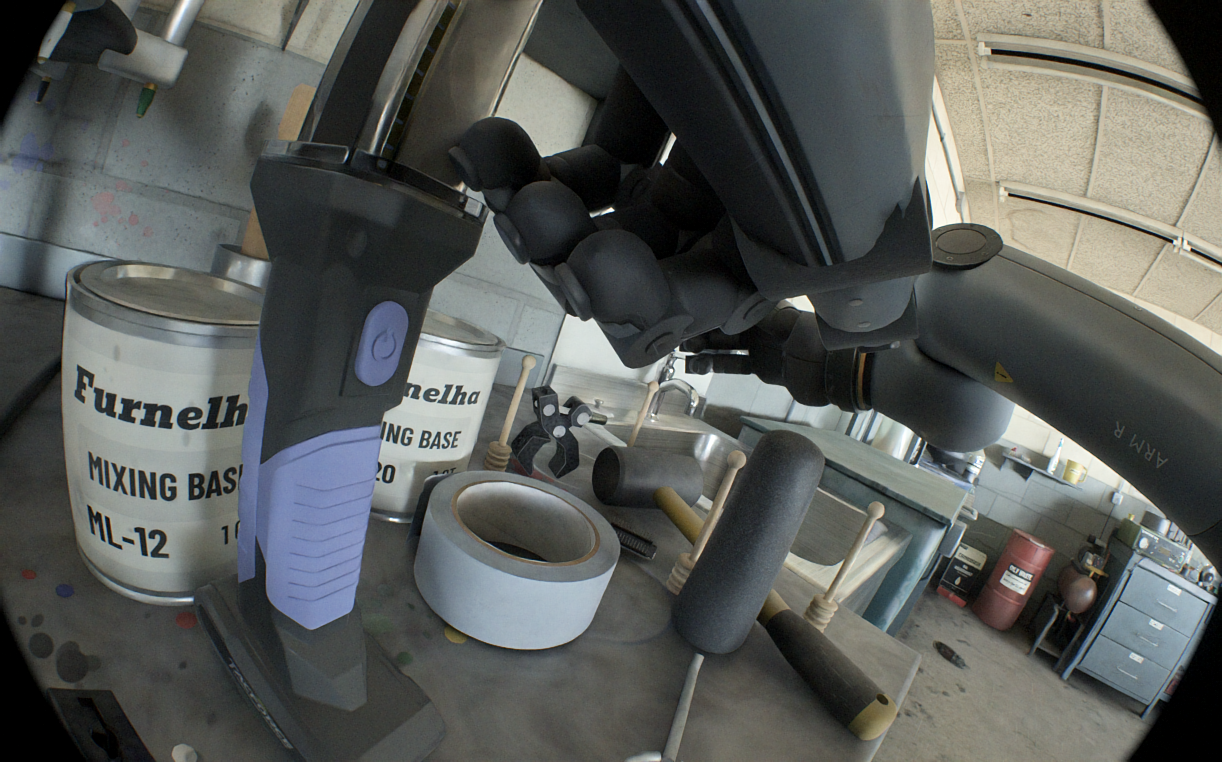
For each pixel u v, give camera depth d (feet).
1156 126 2.686
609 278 0.212
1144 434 0.303
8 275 0.703
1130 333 0.335
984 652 6.012
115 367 0.324
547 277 0.280
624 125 0.306
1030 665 5.614
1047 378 0.443
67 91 0.698
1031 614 7.398
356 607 0.414
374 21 0.272
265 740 0.322
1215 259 3.074
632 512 1.340
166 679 0.307
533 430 1.344
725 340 1.265
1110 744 2.773
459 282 2.051
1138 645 3.956
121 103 0.897
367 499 0.366
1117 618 4.588
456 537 0.650
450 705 0.497
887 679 0.803
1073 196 5.407
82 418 0.316
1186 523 0.236
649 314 0.238
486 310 2.182
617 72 0.296
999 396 0.641
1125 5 1.669
